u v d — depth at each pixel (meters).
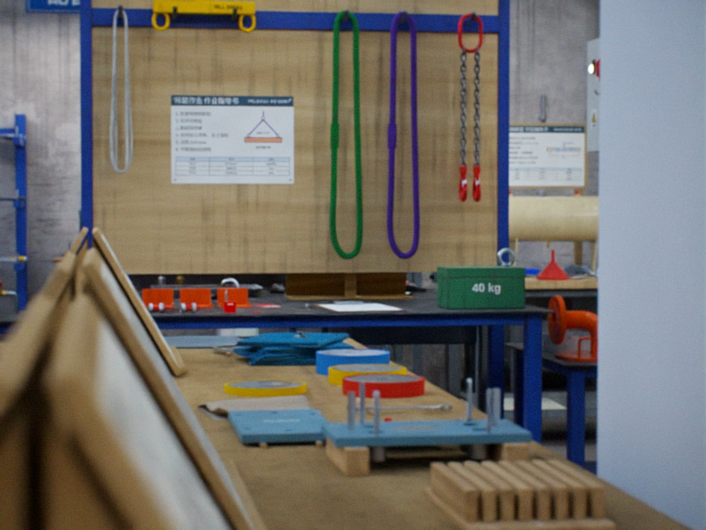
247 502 1.755
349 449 2.046
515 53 9.882
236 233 5.520
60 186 9.480
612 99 2.221
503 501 1.707
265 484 1.989
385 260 5.606
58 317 1.458
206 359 3.549
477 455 2.125
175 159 5.476
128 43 5.436
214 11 5.401
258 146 5.519
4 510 0.581
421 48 5.596
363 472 2.049
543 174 8.063
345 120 5.564
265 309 5.171
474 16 5.507
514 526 1.684
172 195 5.480
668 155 1.988
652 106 2.049
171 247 5.487
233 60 5.495
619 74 2.188
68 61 9.458
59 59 9.450
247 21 5.485
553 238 7.739
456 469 1.835
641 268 2.097
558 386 9.925
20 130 9.303
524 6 9.879
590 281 7.421
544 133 8.055
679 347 1.951
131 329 1.559
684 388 1.934
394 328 5.777
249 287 6.027
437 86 5.610
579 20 9.938
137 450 0.622
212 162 5.497
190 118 5.479
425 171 5.616
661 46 2.012
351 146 5.571
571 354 5.412
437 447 2.287
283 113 5.528
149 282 9.585
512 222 7.651
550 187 8.073
